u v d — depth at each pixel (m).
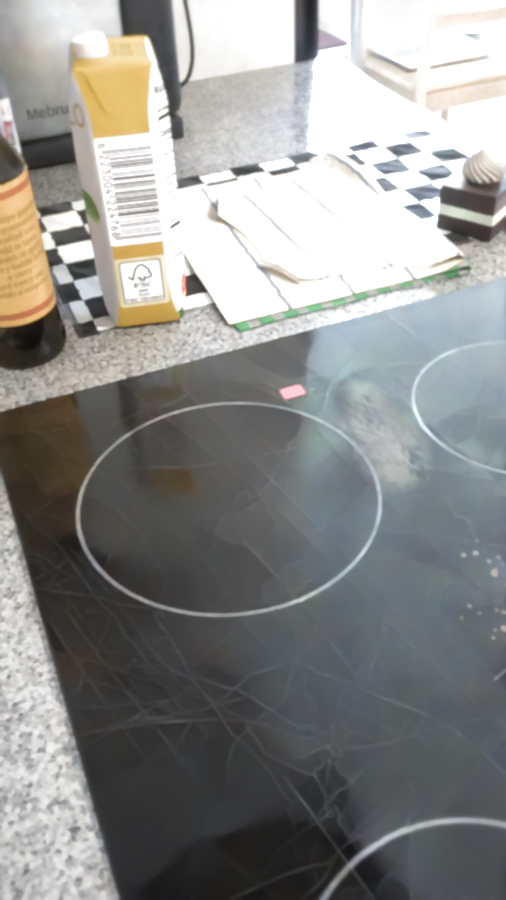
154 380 0.597
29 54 0.823
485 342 0.617
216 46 1.092
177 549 0.475
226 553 0.471
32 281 0.582
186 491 0.510
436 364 0.599
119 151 0.560
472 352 0.608
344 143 0.922
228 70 1.116
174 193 0.598
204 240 0.753
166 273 0.623
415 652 0.417
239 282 0.694
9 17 0.797
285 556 0.468
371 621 0.432
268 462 0.527
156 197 0.584
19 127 0.860
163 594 0.451
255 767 0.375
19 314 0.589
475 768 0.370
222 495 0.507
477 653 0.415
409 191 0.822
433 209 0.791
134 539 0.482
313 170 0.847
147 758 0.380
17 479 0.524
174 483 0.516
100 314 0.674
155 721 0.394
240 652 0.421
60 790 0.375
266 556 0.468
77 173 0.889
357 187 0.809
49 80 0.844
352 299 0.674
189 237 0.758
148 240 0.603
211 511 0.497
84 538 0.484
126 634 0.432
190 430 0.554
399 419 0.554
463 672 0.407
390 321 0.643
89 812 0.367
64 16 0.814
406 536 0.476
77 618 0.441
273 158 0.899
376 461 0.524
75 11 0.815
